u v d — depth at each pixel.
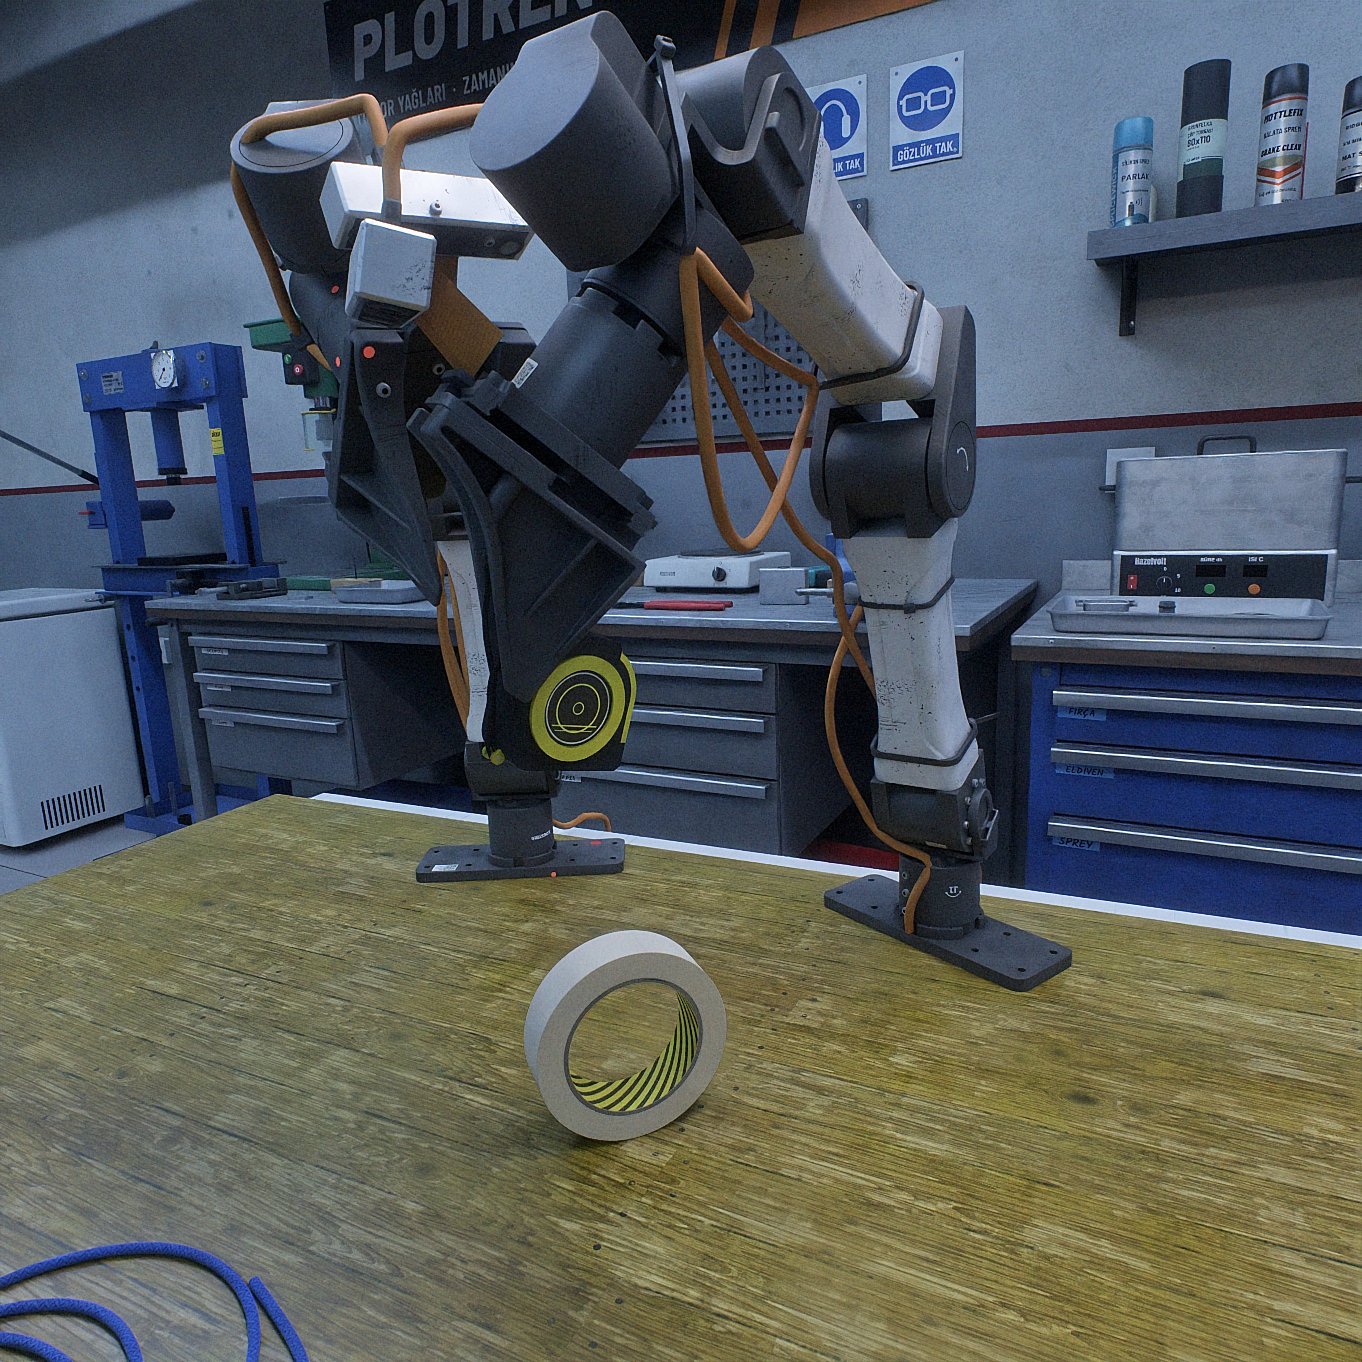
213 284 3.024
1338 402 1.746
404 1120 0.565
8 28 3.239
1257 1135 0.523
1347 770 1.309
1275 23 1.683
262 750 2.314
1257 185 1.617
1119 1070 0.585
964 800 0.694
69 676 3.289
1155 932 0.757
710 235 0.378
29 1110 0.589
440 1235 0.476
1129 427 1.911
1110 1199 0.481
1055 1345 0.402
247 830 1.082
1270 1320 0.410
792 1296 0.431
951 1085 0.577
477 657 0.832
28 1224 0.494
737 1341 0.410
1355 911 1.347
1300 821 1.357
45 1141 0.559
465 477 0.359
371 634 2.074
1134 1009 0.650
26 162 3.332
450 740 2.460
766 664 1.644
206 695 2.373
